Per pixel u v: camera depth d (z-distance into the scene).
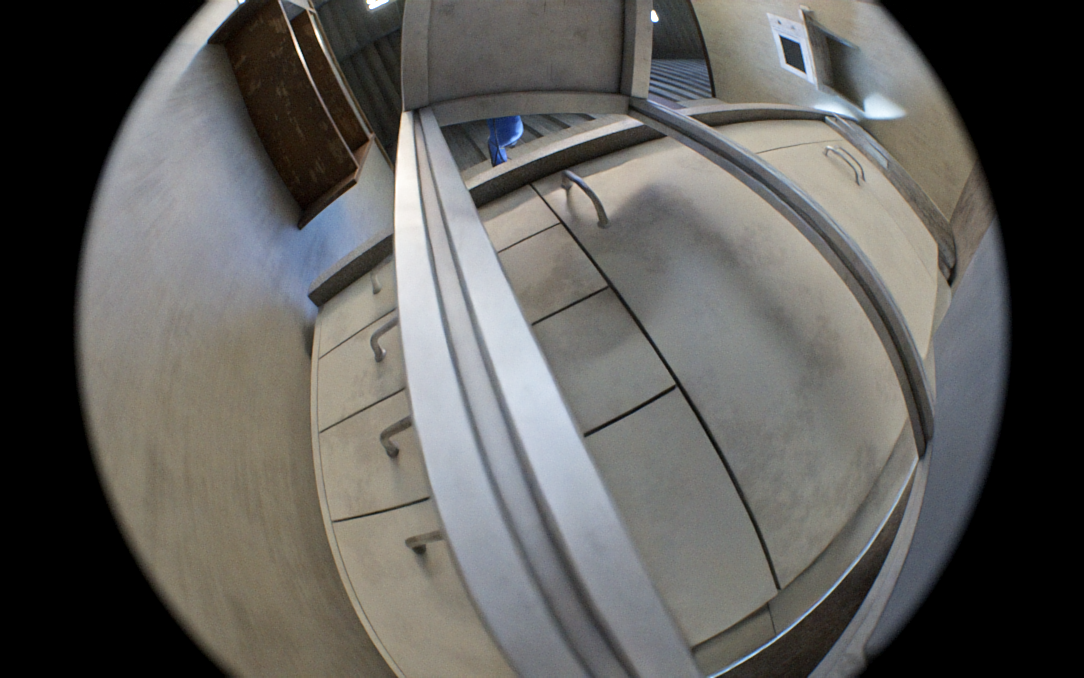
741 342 0.308
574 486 0.071
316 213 0.622
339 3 1.108
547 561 0.064
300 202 0.635
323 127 0.521
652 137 0.566
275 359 0.422
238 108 0.241
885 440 0.155
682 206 0.438
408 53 0.270
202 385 0.201
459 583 0.245
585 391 0.332
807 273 0.320
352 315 0.509
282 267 0.522
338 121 0.722
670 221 0.427
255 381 0.345
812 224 0.232
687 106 1.881
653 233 0.422
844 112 0.643
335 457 0.363
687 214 0.427
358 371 0.434
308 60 0.432
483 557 0.059
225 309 0.303
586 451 0.077
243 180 0.364
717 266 0.367
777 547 0.176
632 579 0.055
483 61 0.351
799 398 0.252
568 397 0.333
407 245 0.128
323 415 0.409
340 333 0.495
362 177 1.263
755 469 0.236
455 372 0.091
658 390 0.311
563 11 0.298
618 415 0.309
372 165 1.487
